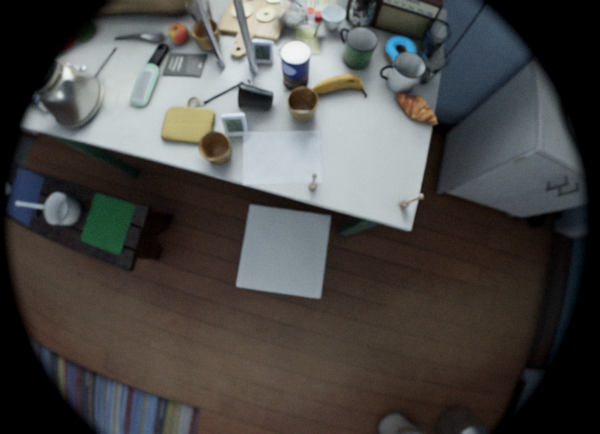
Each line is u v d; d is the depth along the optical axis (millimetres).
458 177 1233
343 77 667
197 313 1362
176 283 1382
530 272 1379
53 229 979
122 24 744
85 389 1295
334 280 1382
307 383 1314
